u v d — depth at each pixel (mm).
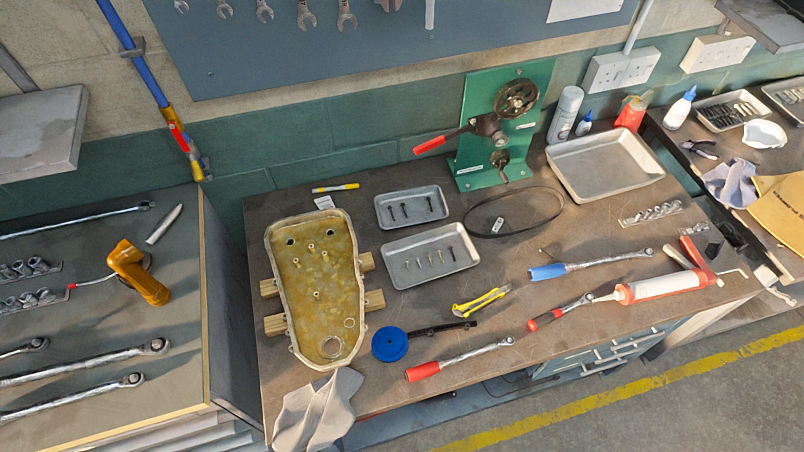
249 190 1321
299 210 1300
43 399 900
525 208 1309
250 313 1464
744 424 1809
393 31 1001
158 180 1191
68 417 881
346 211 1299
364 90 1152
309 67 1013
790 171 1399
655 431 1792
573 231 1264
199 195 1219
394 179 1370
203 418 1057
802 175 1384
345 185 1334
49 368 907
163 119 1047
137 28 870
